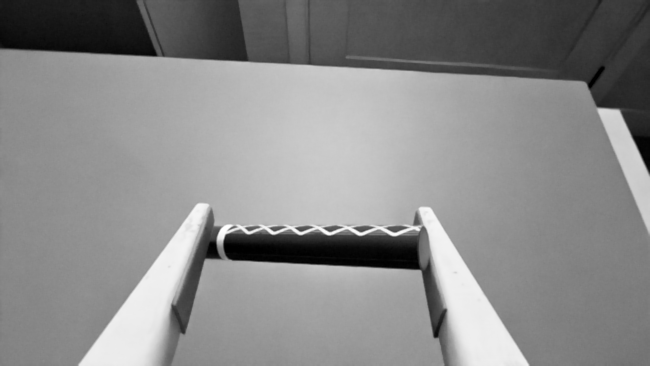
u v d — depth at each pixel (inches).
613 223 17.73
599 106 56.11
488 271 16.38
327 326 15.06
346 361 14.40
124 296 15.54
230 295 15.64
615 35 47.21
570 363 14.48
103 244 16.72
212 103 21.29
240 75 22.52
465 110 21.36
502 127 20.74
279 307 15.42
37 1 25.69
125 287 15.73
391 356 14.52
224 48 43.26
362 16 48.16
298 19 47.95
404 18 47.97
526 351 14.69
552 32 47.98
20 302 15.32
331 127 20.52
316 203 18.01
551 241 17.19
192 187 18.36
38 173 18.62
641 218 17.90
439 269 4.53
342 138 20.13
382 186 18.58
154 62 23.00
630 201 18.38
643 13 44.46
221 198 18.06
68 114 20.68
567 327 15.19
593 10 45.49
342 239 4.70
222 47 42.54
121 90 21.71
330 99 21.62
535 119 21.10
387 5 46.80
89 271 16.06
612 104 55.64
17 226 17.10
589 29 46.86
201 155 19.38
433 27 48.65
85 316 15.08
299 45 50.90
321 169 19.05
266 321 15.12
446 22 47.98
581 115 21.33
